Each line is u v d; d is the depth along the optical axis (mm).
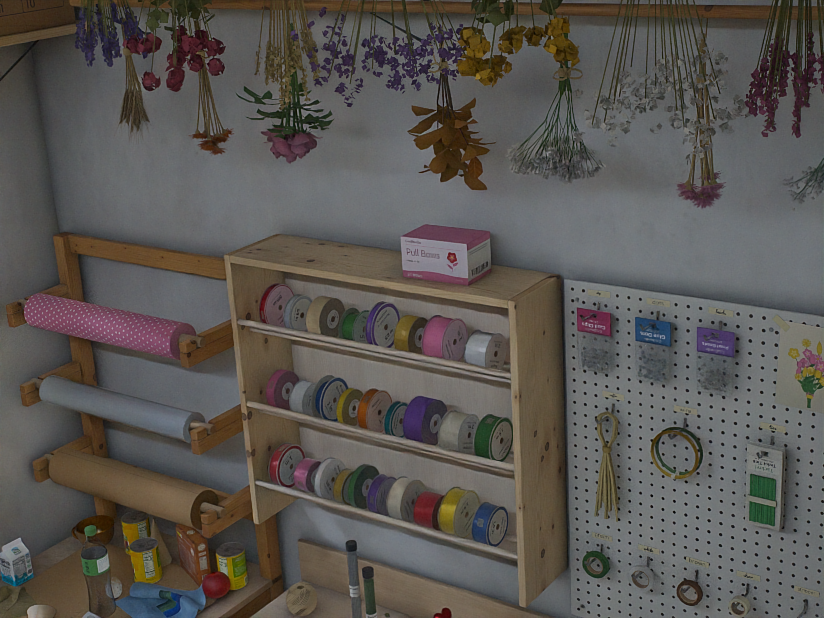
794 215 2368
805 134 2310
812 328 2376
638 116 2486
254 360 3087
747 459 2488
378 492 2986
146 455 3690
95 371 3707
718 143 2410
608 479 2693
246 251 2983
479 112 2691
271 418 3171
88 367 3649
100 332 3234
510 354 2586
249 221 3171
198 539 3408
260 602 3426
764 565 2588
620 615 2837
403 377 3013
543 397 2697
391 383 3040
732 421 2530
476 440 2752
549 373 2704
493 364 2709
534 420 2678
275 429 3190
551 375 2712
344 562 3311
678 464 2632
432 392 2976
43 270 3581
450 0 2649
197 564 3405
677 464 2633
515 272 2715
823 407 2411
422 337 2751
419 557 3188
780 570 2571
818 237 2354
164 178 3298
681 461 2626
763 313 2423
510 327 2565
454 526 2858
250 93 2714
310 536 3394
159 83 2347
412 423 2838
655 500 2691
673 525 2684
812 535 2506
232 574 3386
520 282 2650
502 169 2702
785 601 2586
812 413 2428
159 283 3432
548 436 2741
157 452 3657
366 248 2948
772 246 2411
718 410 2541
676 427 2573
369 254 2902
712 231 2471
